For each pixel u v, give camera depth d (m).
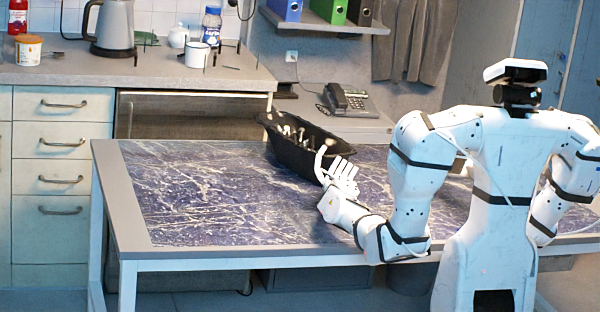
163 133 3.104
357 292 3.638
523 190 2.005
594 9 3.552
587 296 3.836
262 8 3.602
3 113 2.942
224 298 3.453
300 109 3.478
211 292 3.484
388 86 3.979
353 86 3.928
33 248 3.165
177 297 3.410
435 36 3.833
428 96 4.060
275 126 2.865
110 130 3.083
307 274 3.555
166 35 3.579
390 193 2.756
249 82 3.126
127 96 3.013
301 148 2.707
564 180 2.097
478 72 3.757
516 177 1.991
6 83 2.867
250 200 2.567
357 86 3.934
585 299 3.807
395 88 3.993
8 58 3.016
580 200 2.104
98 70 3.007
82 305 3.250
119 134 3.057
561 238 2.597
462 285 2.017
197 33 3.617
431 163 1.912
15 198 3.071
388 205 2.664
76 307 3.230
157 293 3.417
